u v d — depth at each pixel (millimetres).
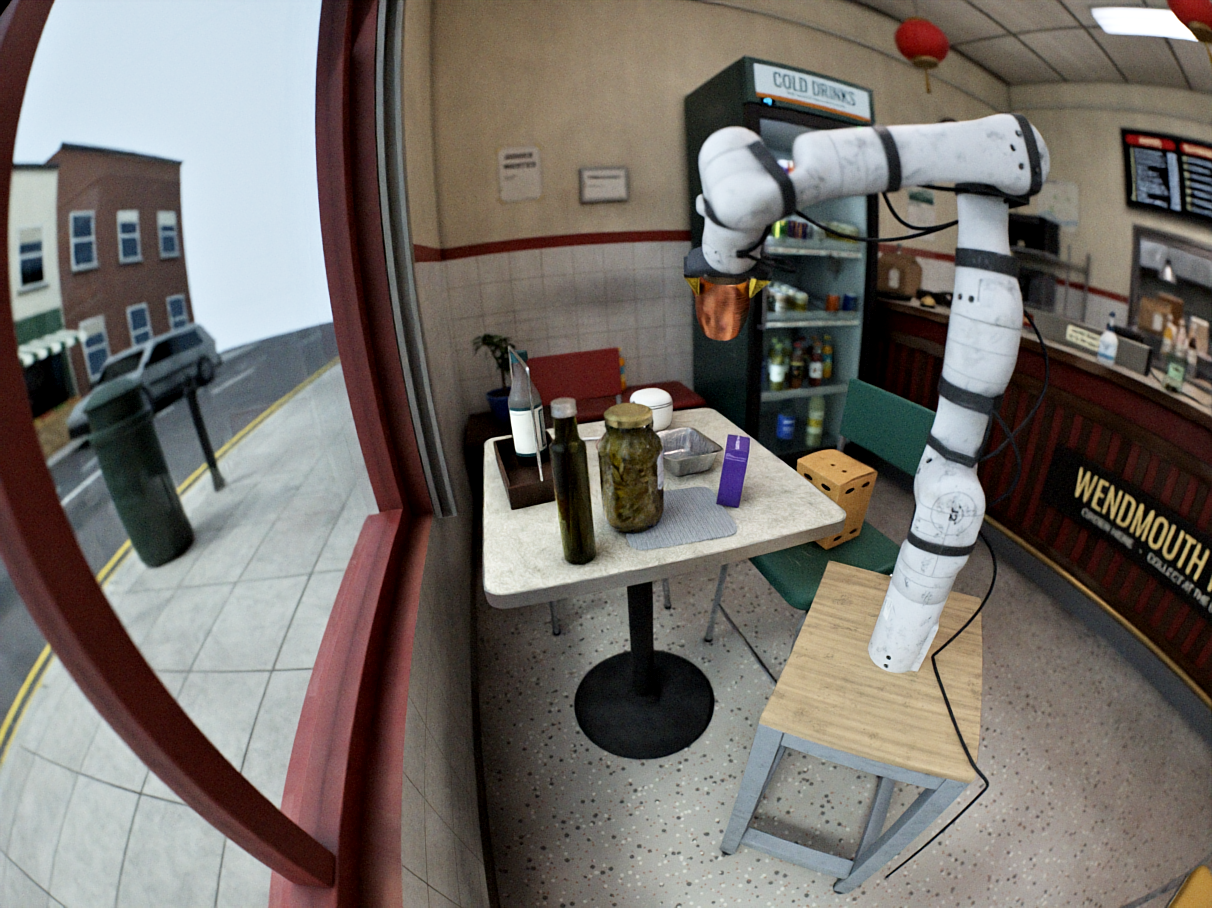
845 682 600
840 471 1036
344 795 438
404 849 433
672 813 933
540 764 1075
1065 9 802
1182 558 719
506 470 963
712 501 815
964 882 582
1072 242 2209
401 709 641
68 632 134
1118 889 297
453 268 2014
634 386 2419
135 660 193
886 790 781
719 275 618
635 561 680
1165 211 1251
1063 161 1990
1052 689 984
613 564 676
